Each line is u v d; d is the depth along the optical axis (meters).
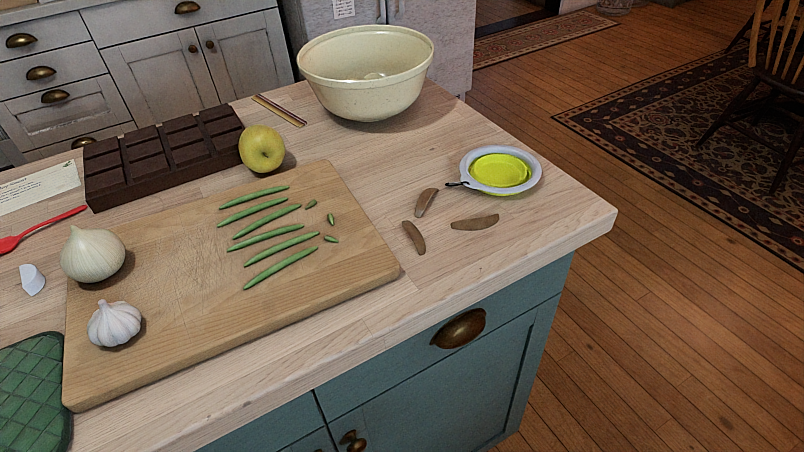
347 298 0.565
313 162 0.753
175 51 1.915
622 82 2.813
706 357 1.458
